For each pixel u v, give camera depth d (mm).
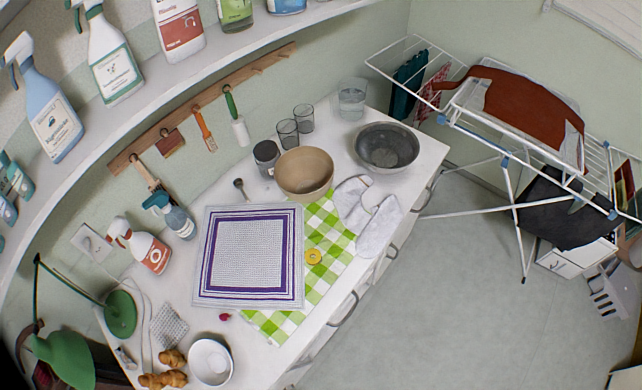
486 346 1180
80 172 222
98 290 417
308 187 828
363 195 835
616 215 775
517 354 1126
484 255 1591
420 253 1585
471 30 1314
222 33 494
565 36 1011
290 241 701
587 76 1049
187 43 395
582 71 1054
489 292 1416
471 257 1579
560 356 1069
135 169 506
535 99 1064
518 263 1550
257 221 729
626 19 732
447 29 1394
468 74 1139
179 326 465
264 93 847
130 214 522
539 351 1119
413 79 1352
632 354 907
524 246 1639
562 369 1001
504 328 1251
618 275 1189
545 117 976
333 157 930
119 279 495
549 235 1134
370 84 1497
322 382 1012
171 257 601
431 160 959
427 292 1415
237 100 756
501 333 1230
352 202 809
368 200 824
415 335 1236
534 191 1036
